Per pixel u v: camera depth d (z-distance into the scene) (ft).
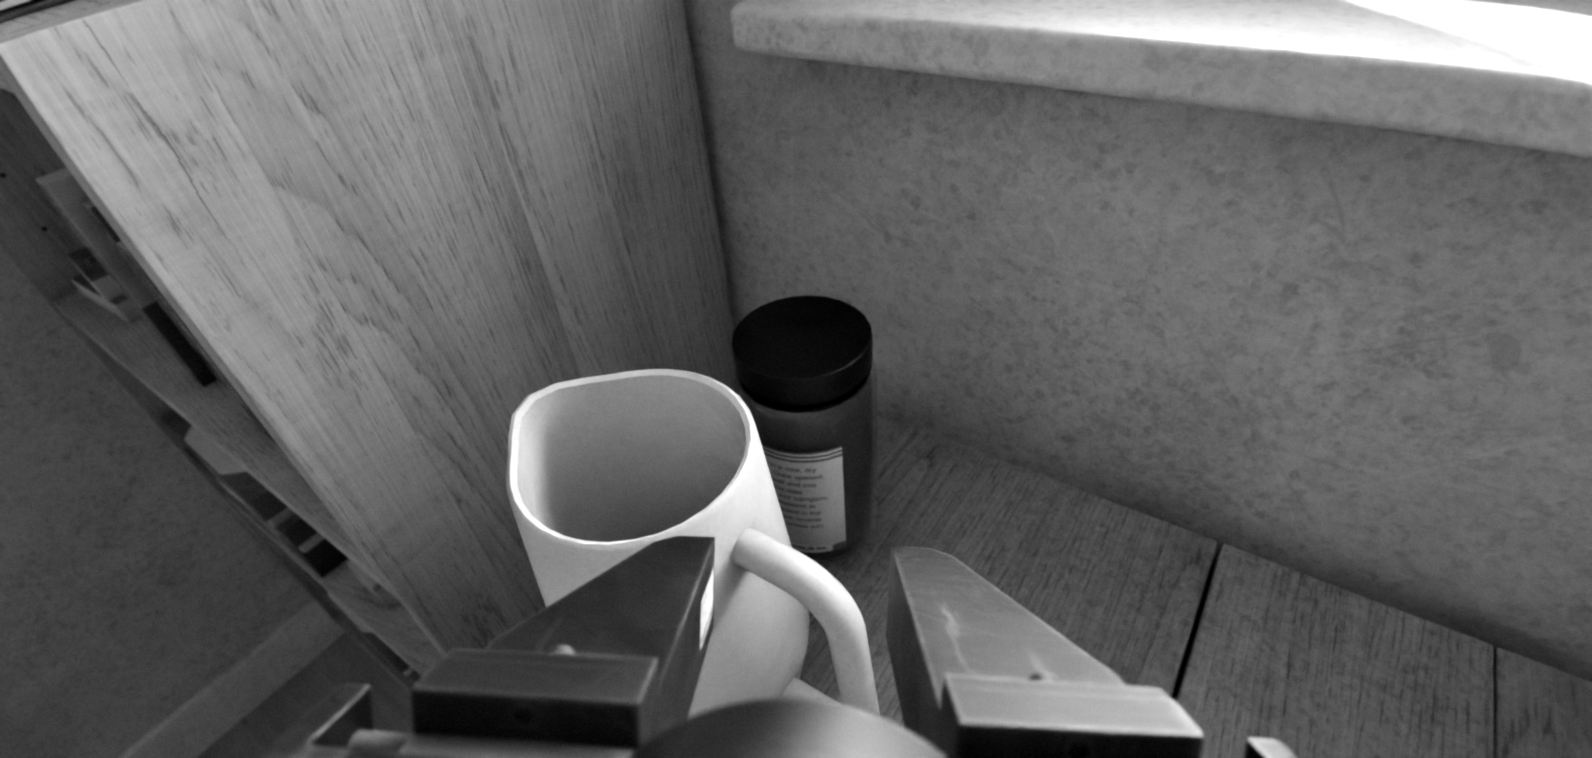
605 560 0.750
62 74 0.750
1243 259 1.168
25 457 2.818
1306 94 0.863
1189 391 1.361
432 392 1.259
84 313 2.520
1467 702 1.129
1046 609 1.325
